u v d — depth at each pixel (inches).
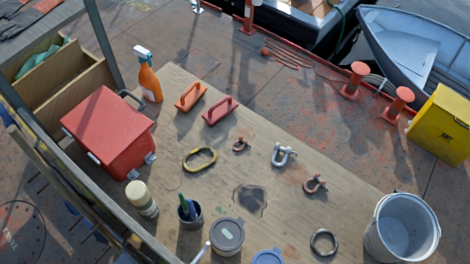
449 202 78.19
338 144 87.11
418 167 84.13
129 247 43.34
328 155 84.96
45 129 40.53
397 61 124.87
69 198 36.08
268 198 41.43
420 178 82.16
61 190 34.05
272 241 38.23
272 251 34.09
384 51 114.05
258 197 41.41
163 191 41.19
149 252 68.26
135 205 33.75
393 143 88.29
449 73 140.15
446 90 77.32
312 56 105.43
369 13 128.25
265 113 91.83
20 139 25.35
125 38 108.11
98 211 72.74
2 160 78.31
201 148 44.58
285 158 43.95
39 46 50.45
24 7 35.95
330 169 44.28
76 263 65.28
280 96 95.78
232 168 43.64
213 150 44.45
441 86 78.01
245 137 46.58
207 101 50.01
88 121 38.95
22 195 73.18
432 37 136.52
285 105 93.90
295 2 125.62
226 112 47.07
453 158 82.04
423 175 82.74
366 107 95.35
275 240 38.32
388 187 80.24
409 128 89.47
